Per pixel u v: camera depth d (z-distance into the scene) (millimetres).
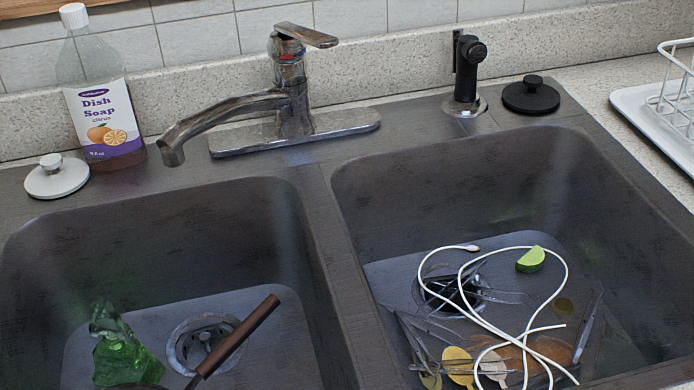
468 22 988
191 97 944
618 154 870
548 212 1012
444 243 1014
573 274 962
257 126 946
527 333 874
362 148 910
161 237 890
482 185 972
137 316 939
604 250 900
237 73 939
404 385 605
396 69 997
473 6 979
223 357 762
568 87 1020
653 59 1080
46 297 865
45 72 883
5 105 883
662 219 770
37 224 827
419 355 840
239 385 840
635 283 840
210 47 920
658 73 1043
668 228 761
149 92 924
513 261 991
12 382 714
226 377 851
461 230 1011
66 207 839
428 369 817
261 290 967
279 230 918
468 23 985
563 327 887
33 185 864
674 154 836
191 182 868
